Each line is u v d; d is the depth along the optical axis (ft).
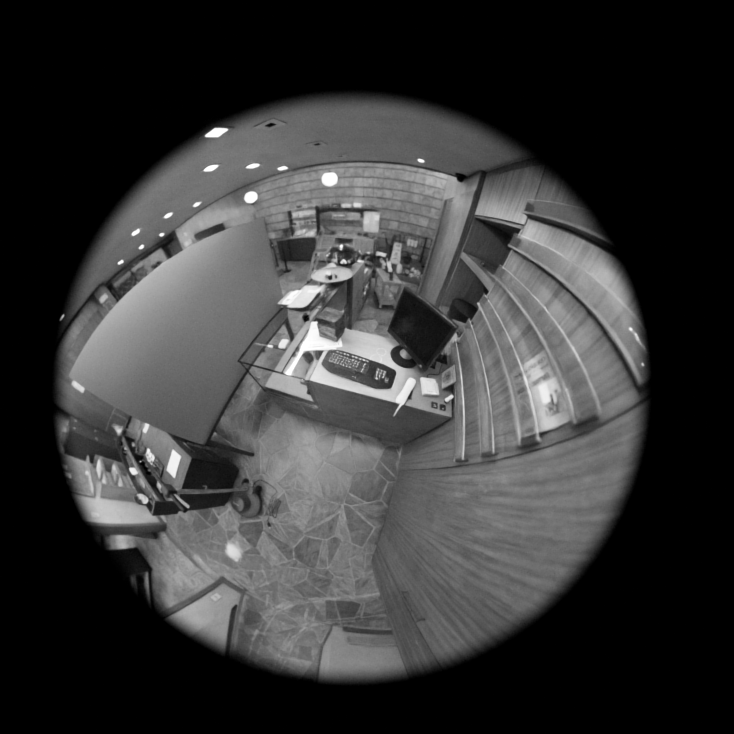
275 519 4.106
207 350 2.557
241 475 4.759
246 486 4.242
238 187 2.557
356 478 4.999
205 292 2.021
